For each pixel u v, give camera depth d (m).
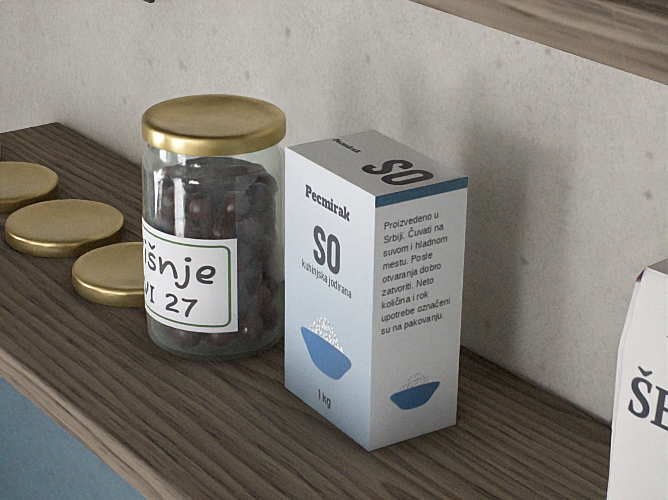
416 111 1.018
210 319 0.981
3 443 1.700
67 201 1.209
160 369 0.987
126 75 1.311
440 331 0.898
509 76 0.942
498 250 0.984
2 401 1.676
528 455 0.899
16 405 1.649
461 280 0.894
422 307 0.885
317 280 0.909
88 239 1.145
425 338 0.894
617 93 0.875
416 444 0.908
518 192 0.958
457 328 0.904
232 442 0.907
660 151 0.859
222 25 1.178
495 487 0.867
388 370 0.887
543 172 0.936
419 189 0.856
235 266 0.970
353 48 1.057
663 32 0.514
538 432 0.923
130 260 1.111
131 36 1.290
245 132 0.948
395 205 0.851
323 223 0.891
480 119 0.971
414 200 0.857
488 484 0.870
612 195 0.895
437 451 0.901
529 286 0.968
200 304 0.978
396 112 1.035
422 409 0.911
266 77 1.147
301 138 1.128
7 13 1.464
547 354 0.969
